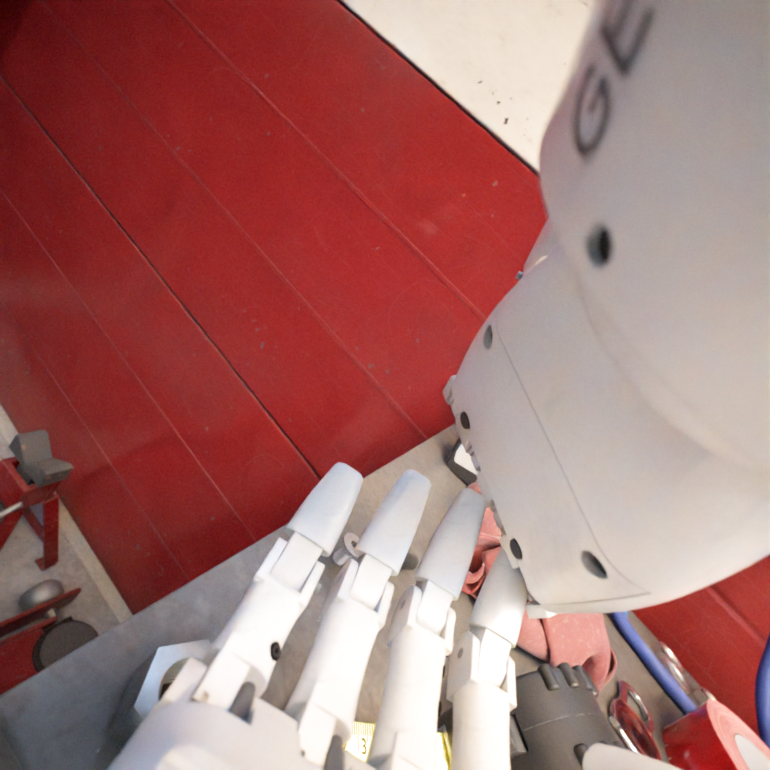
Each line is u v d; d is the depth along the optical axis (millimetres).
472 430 135
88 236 997
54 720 124
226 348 875
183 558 943
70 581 970
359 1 744
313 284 800
